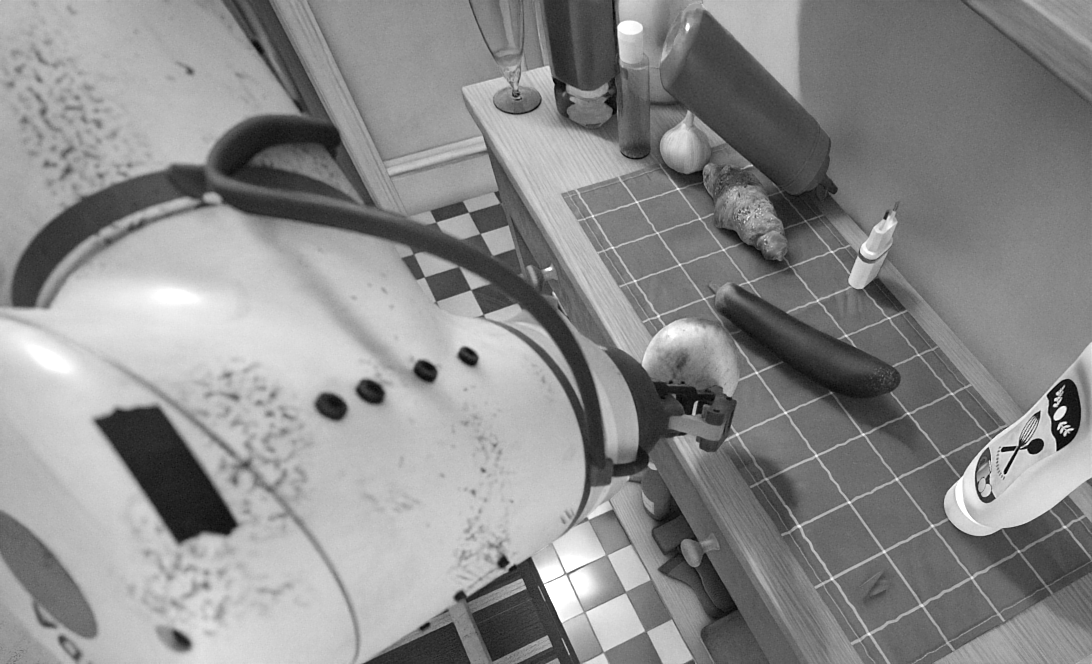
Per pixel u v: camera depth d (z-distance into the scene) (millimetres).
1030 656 428
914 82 502
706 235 589
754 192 551
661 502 1125
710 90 498
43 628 117
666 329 365
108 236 110
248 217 120
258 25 183
